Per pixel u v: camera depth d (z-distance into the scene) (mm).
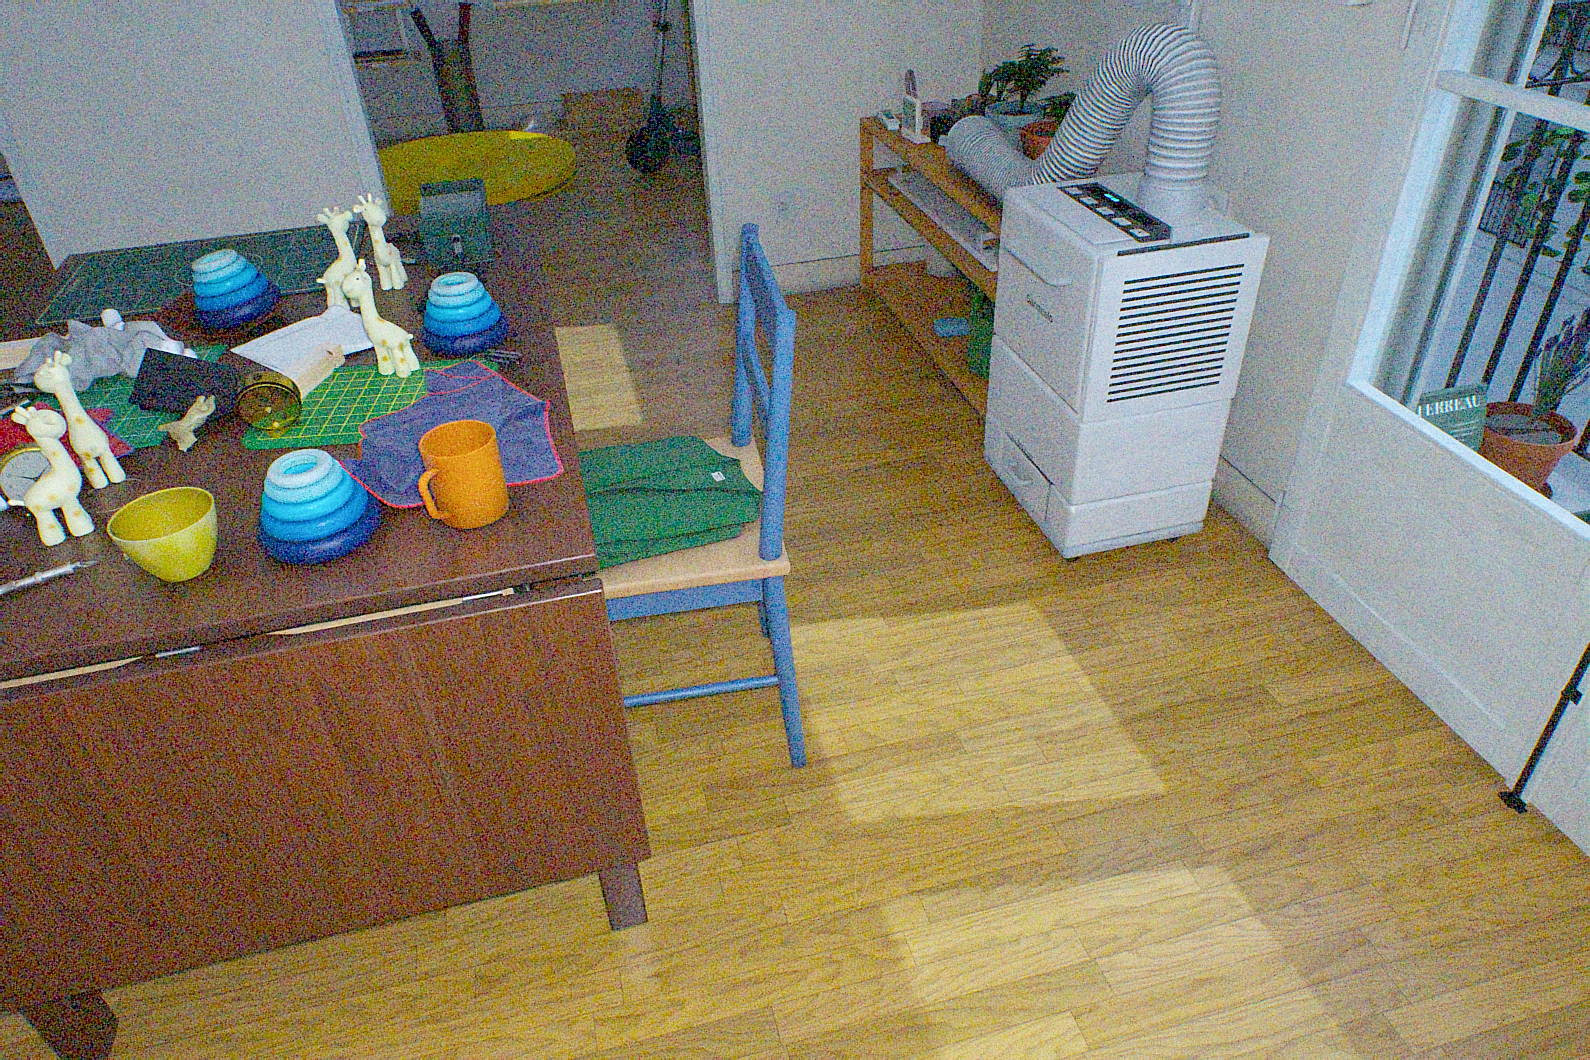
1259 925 1562
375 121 5315
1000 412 2419
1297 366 2124
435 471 1128
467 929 1609
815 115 3257
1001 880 1643
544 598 1117
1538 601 1633
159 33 2718
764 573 1579
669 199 4425
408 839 1253
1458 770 1785
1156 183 2019
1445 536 1781
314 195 3021
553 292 3650
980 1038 1439
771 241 3444
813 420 2848
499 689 1164
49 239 2906
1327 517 2057
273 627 1081
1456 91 1606
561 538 1157
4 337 1666
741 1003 1494
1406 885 1608
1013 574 2268
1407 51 1676
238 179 2949
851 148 3342
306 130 2925
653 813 1778
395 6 4873
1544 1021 1428
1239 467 2370
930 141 2992
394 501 1221
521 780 1247
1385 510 1904
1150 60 1959
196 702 1074
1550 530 1579
